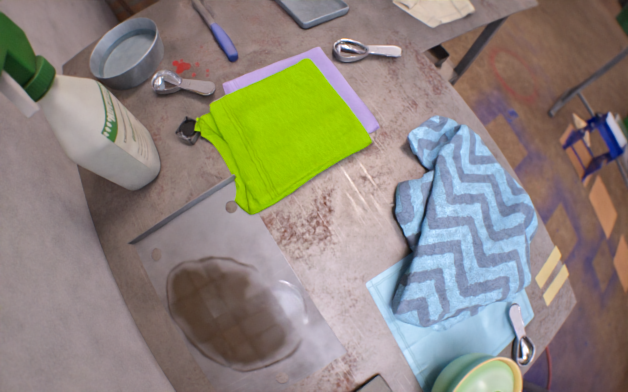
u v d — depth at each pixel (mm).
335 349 294
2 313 125
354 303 310
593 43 1714
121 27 379
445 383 236
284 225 334
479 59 1462
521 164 1274
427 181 319
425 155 353
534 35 1598
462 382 220
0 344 107
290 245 328
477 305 276
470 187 312
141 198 340
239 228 330
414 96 385
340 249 327
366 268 321
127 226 330
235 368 286
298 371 286
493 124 1334
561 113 1390
